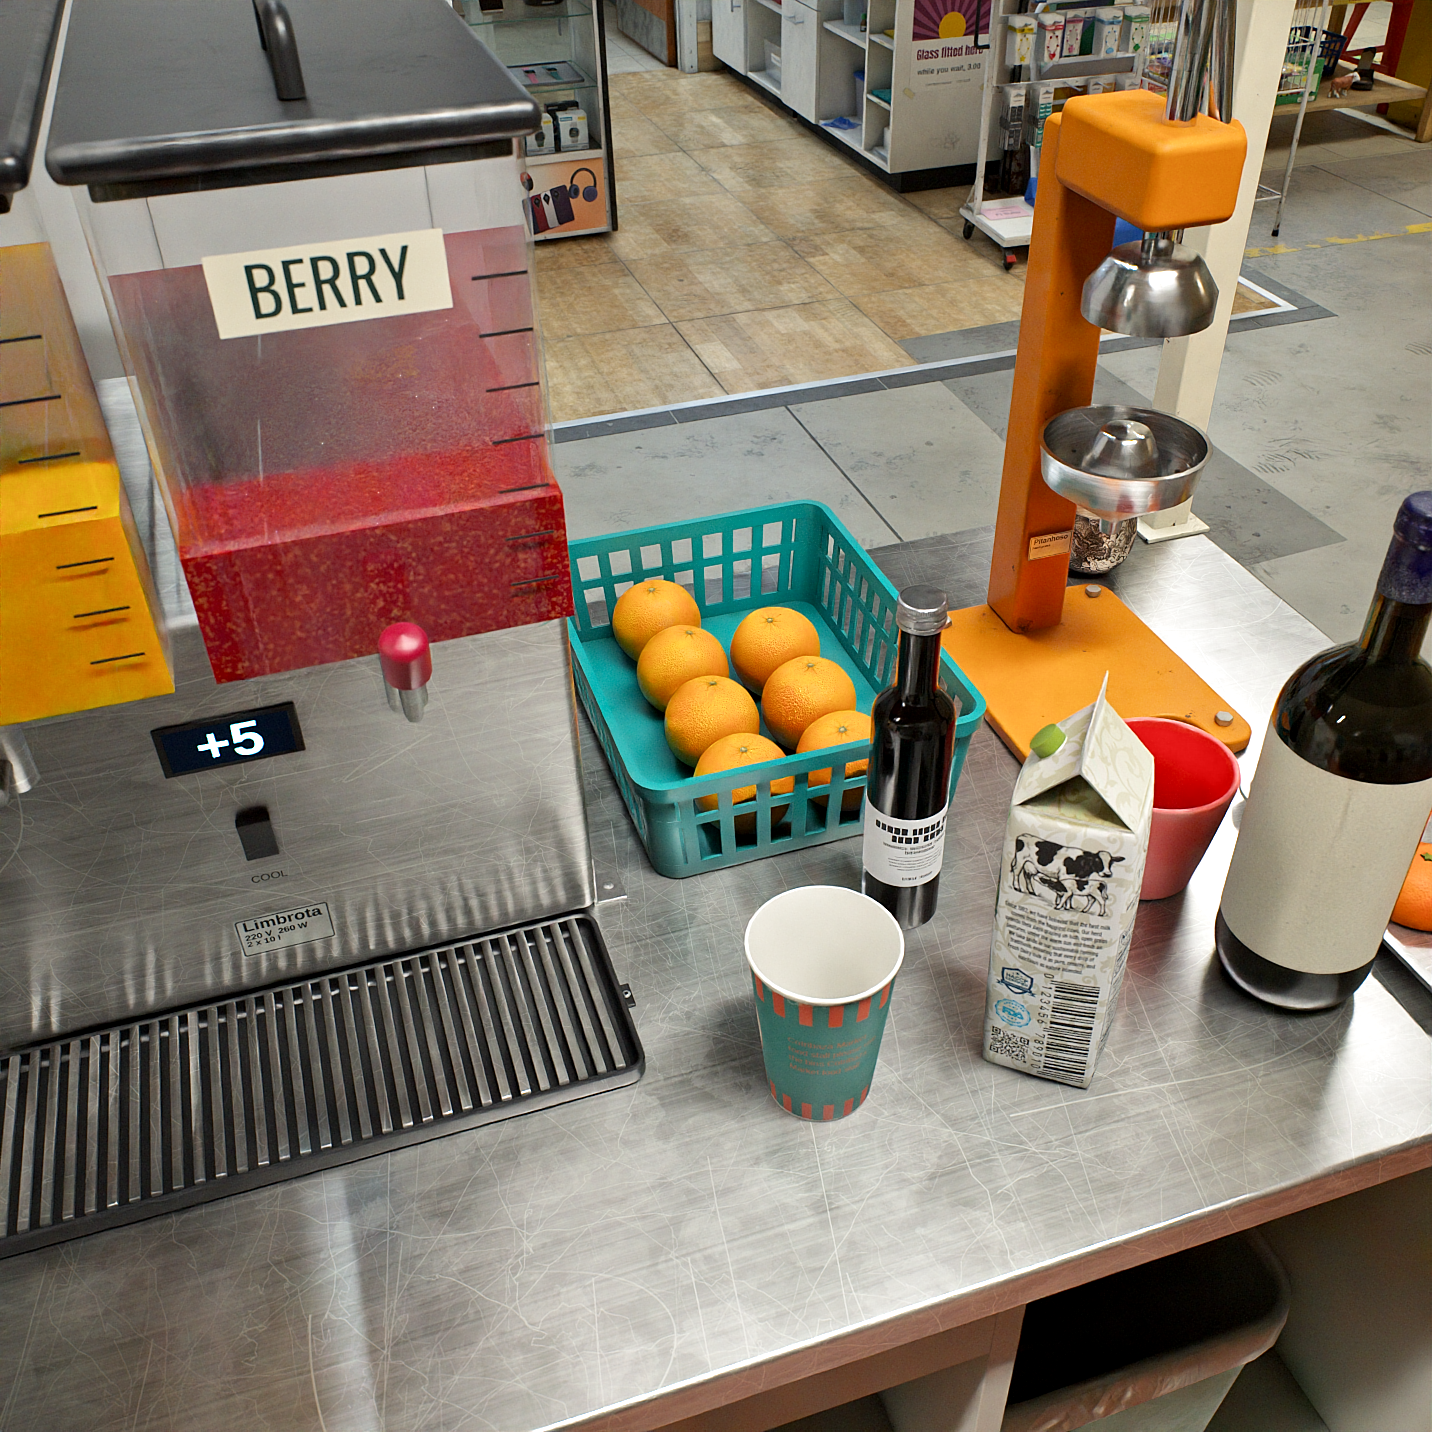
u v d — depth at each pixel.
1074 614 1.266
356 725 0.835
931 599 0.842
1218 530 3.213
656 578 3.100
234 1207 0.817
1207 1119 0.851
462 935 0.962
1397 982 0.934
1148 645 1.225
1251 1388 1.527
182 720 0.797
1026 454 1.151
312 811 0.861
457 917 0.950
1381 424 3.622
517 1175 0.830
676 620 1.192
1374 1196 1.331
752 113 6.123
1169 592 1.318
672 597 1.196
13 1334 0.758
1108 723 0.771
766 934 0.838
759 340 4.140
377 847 0.894
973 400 3.785
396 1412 0.720
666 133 5.902
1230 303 1.270
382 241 0.601
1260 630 1.265
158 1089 0.865
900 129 5.051
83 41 0.690
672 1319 0.757
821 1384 0.816
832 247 4.757
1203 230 1.229
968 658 1.215
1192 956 0.956
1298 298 4.307
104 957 0.876
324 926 0.917
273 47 0.581
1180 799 1.025
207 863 0.859
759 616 1.167
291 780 0.843
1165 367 1.324
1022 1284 0.779
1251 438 3.575
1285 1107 0.857
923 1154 0.836
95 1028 0.926
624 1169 0.832
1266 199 4.661
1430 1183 1.250
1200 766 1.003
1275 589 3.012
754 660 1.153
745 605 1.299
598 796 1.102
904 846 0.931
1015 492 1.183
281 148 0.565
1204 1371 1.151
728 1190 0.819
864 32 5.268
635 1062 0.888
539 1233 0.800
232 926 0.894
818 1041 0.797
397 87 0.605
